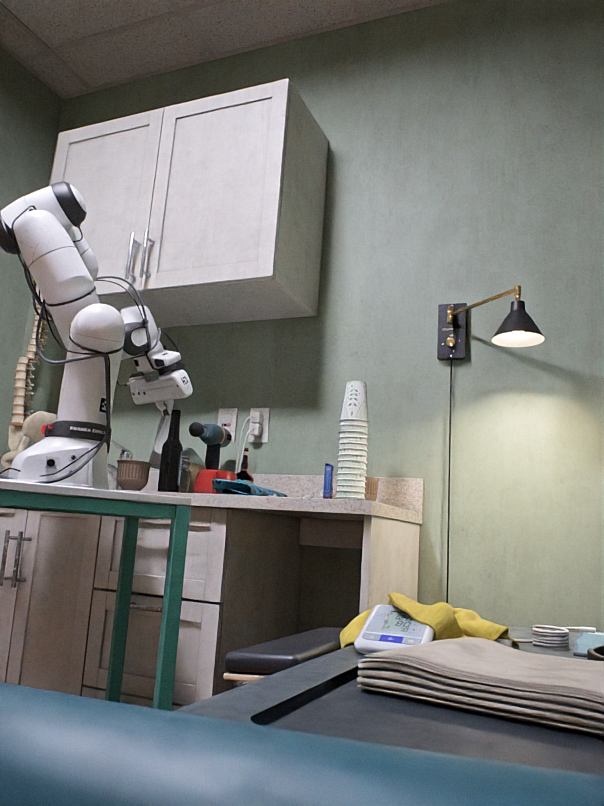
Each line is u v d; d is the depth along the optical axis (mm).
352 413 1768
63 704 331
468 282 1976
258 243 1896
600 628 1653
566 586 1704
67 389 1366
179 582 1267
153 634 1609
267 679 804
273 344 2193
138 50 2542
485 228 1990
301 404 2108
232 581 1603
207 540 1605
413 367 1988
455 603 1802
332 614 1929
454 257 2009
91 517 1744
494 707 673
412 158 2135
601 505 1711
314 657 1059
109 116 2727
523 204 1959
